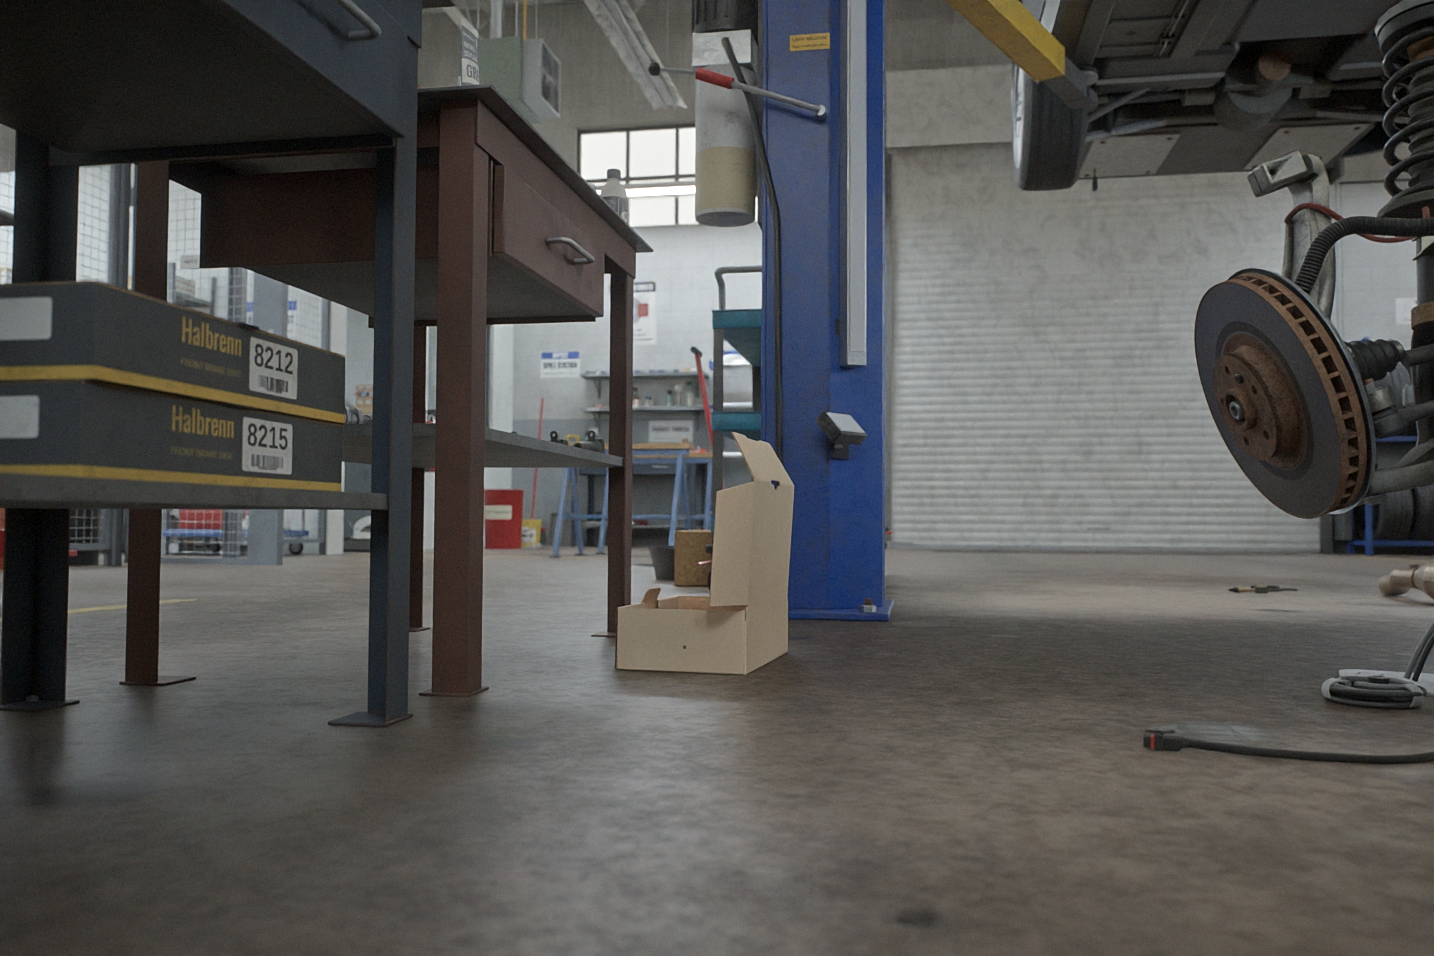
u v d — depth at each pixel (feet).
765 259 9.215
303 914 2.131
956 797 3.074
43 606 4.569
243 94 3.748
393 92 4.041
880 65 9.392
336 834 2.675
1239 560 24.261
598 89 35.448
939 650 6.645
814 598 9.040
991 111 32.322
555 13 35.808
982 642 7.110
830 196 9.139
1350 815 2.908
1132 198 32.239
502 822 2.791
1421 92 5.561
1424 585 11.150
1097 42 12.787
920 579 15.126
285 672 5.515
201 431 3.272
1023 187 15.273
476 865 2.441
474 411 4.868
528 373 35.540
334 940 2.000
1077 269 32.416
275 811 2.883
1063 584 14.076
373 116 3.918
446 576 4.822
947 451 32.809
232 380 3.391
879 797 3.069
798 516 9.088
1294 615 9.409
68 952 1.937
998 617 9.027
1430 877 2.397
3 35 3.301
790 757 3.586
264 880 2.331
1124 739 3.920
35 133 4.140
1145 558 25.309
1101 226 32.335
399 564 4.203
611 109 35.344
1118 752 3.696
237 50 3.397
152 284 5.139
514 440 5.416
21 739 3.803
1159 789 3.181
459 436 4.834
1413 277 30.872
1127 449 31.880
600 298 6.593
